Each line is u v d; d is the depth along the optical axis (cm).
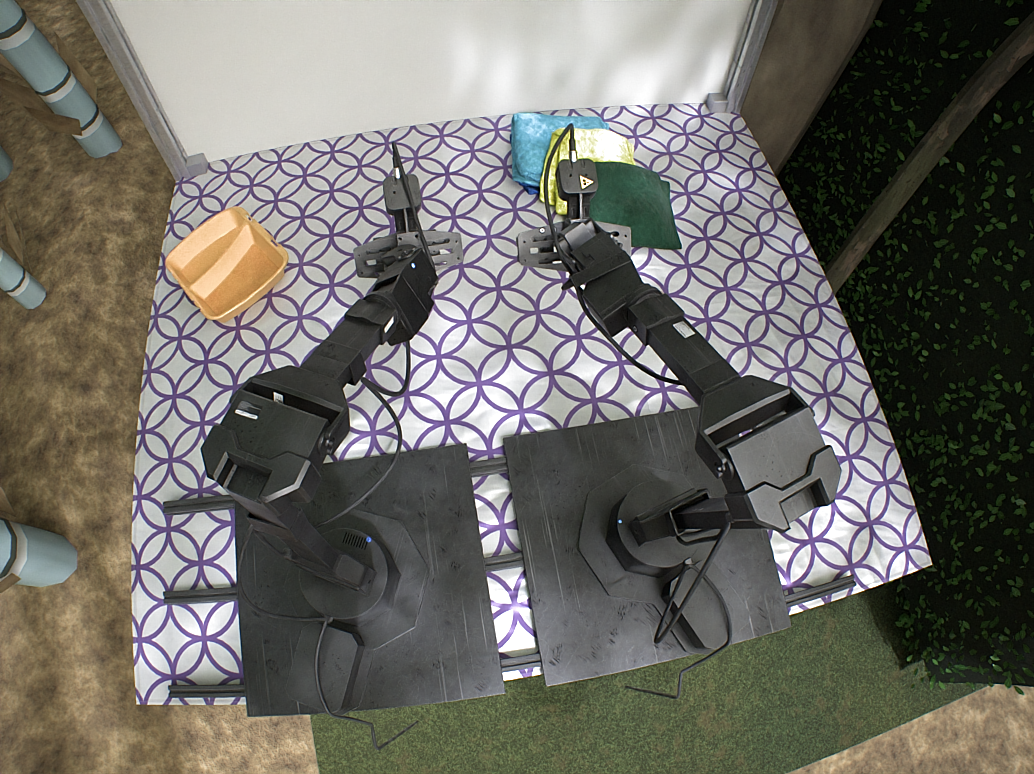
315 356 56.0
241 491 46.3
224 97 110.6
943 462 137.1
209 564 86.8
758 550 86.3
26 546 113.2
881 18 124.4
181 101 108.3
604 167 110.5
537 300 108.5
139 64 96.4
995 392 114.5
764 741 148.2
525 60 117.7
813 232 184.9
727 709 153.2
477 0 102.9
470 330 105.6
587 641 80.8
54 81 152.5
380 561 77.6
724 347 104.7
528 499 89.9
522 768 146.9
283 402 52.0
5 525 109.4
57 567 123.4
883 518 90.6
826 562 87.6
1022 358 105.4
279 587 83.3
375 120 125.5
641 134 128.5
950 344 128.6
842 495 92.5
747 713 152.4
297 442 47.2
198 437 96.2
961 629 129.0
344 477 91.0
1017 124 95.0
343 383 55.8
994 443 117.6
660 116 131.5
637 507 81.2
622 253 63.5
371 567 77.2
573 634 81.2
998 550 115.7
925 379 140.4
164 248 114.2
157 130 109.8
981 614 121.4
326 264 111.8
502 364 102.8
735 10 110.2
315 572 71.1
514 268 111.5
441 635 81.0
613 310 60.5
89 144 179.8
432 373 101.9
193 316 106.8
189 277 110.5
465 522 88.3
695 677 157.9
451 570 85.1
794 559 88.0
